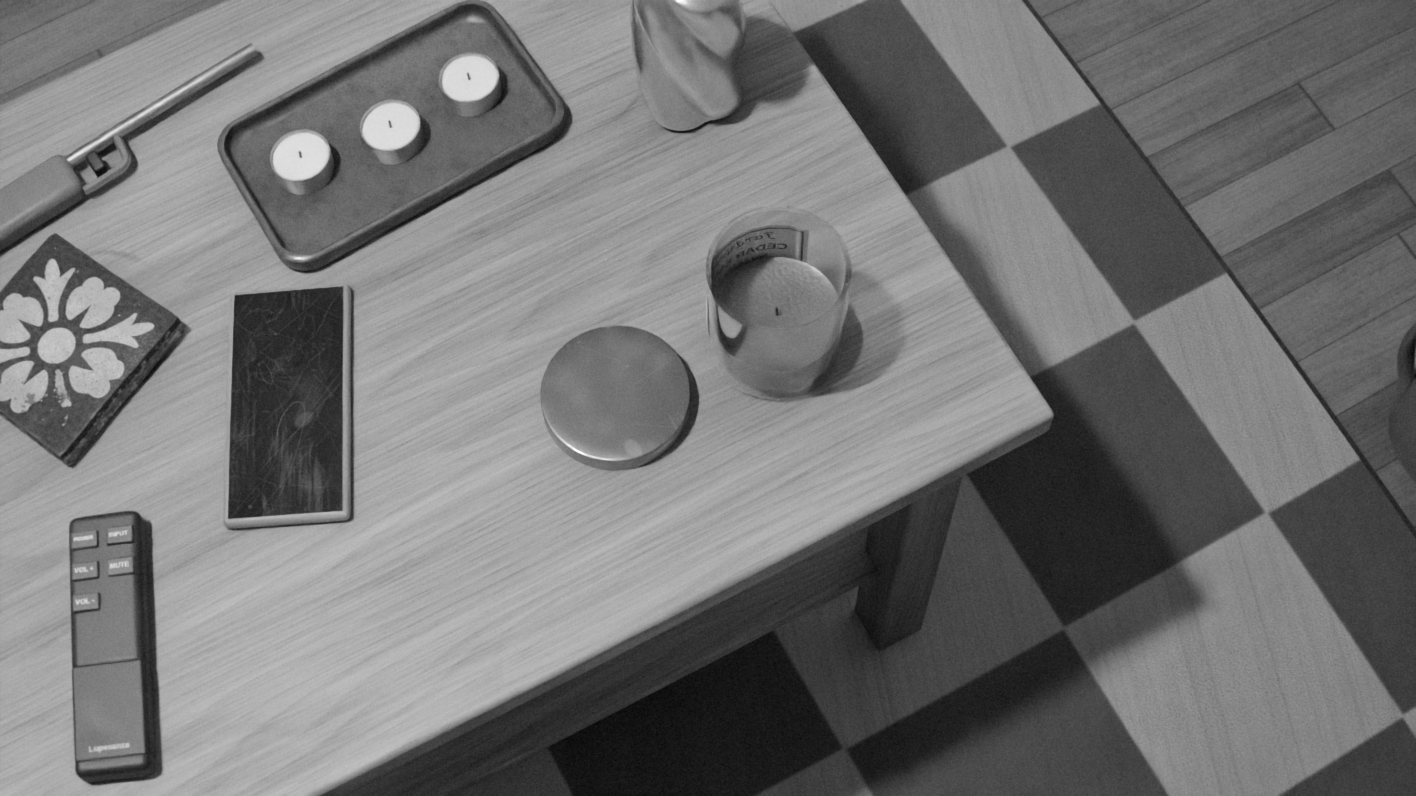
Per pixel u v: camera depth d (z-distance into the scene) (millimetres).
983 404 1128
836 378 1137
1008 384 1133
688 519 1101
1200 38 1755
